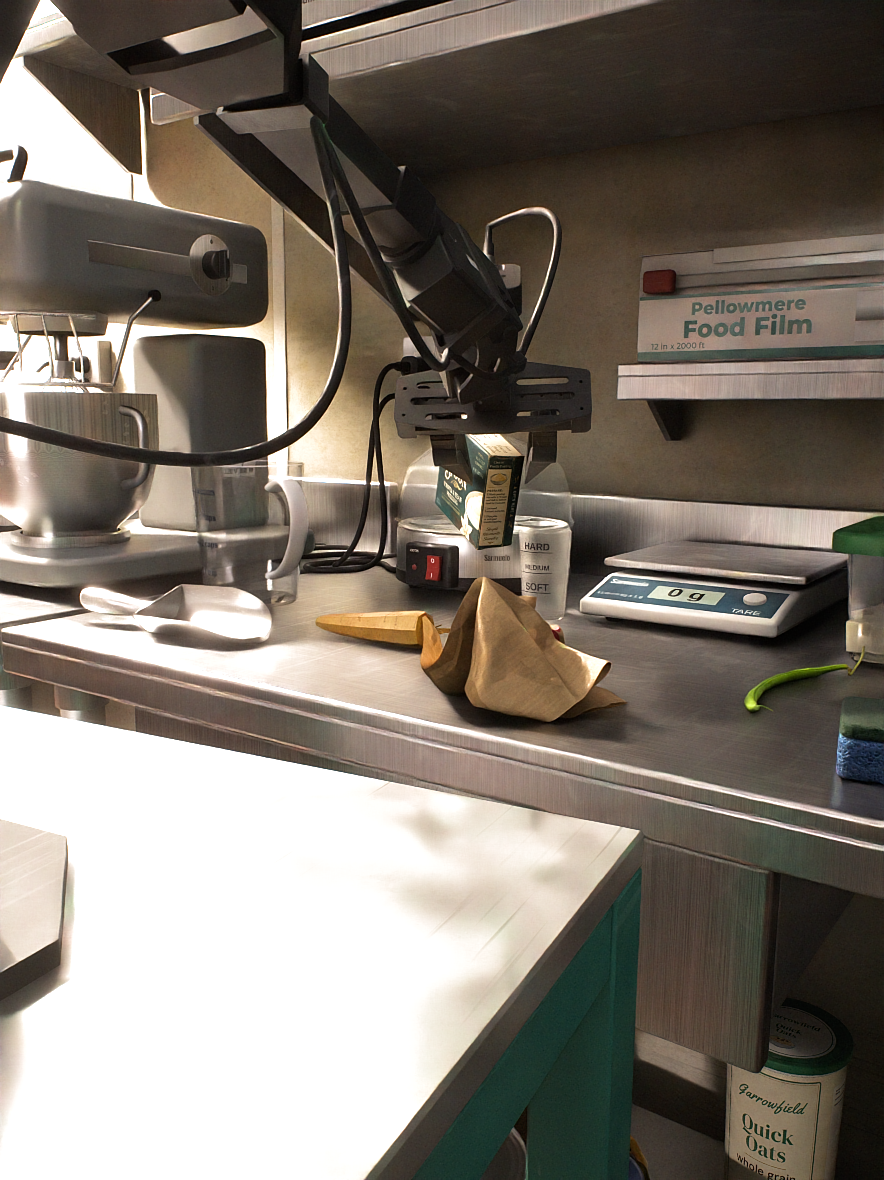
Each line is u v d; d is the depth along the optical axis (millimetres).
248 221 1557
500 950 340
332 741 719
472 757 649
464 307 614
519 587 1095
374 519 1461
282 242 1521
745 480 1169
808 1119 1031
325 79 495
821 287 960
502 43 797
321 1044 289
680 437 1198
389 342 1434
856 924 1165
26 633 926
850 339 951
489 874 396
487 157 1252
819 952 1195
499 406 771
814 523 1106
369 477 1308
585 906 373
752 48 873
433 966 330
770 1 773
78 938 347
